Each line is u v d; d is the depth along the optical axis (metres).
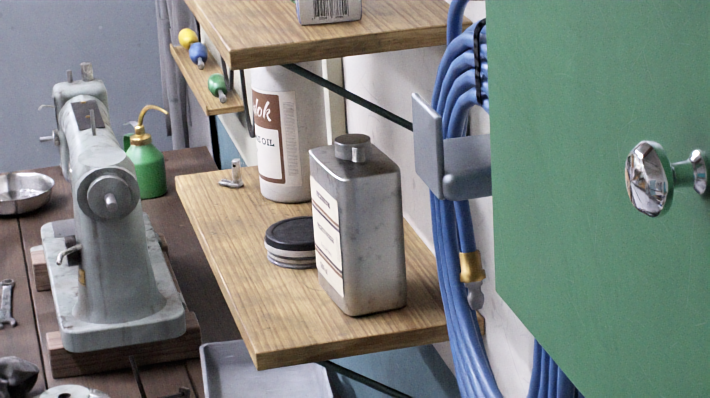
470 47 1.350
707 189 0.751
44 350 2.559
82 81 2.743
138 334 2.431
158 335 2.439
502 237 1.072
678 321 0.806
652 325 0.840
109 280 2.418
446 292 1.516
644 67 0.805
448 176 1.294
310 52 1.575
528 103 0.984
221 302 2.691
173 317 2.440
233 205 2.049
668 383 0.829
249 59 1.563
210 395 2.346
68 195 3.206
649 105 0.805
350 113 2.198
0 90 3.780
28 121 3.817
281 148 2.016
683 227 0.785
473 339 1.471
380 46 1.589
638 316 0.857
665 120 0.789
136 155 3.139
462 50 1.376
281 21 1.643
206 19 1.677
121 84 3.841
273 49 1.565
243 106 2.913
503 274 1.080
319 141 2.030
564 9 0.902
